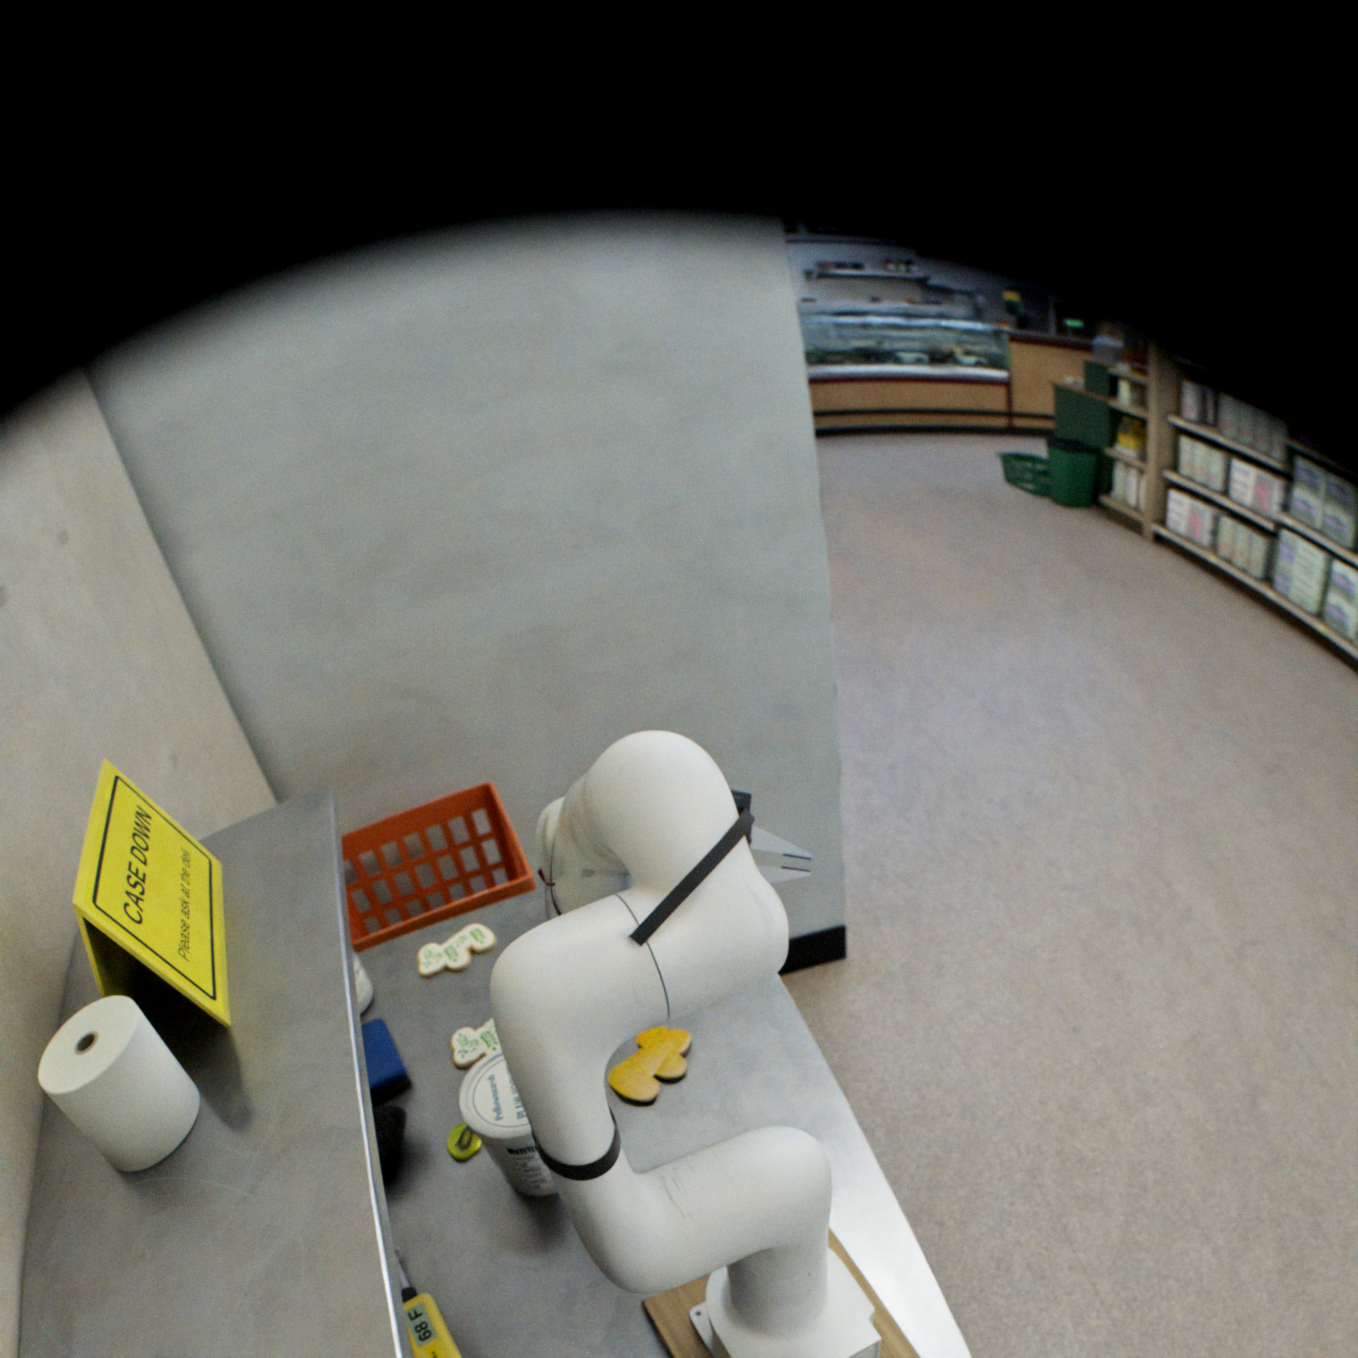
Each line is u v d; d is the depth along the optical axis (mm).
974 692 2918
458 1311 982
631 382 1022
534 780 1707
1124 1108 2019
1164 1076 2043
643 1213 631
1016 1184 1973
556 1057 524
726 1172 651
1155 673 2939
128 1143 512
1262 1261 1796
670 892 496
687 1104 1057
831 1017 2252
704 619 1475
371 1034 1145
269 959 605
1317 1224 1809
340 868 654
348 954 601
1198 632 3134
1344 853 2347
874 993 2270
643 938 501
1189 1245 1843
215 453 944
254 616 1236
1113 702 2834
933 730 2808
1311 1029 2046
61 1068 476
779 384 1054
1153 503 3514
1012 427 5081
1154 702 2825
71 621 725
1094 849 2437
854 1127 1011
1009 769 2661
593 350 954
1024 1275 1876
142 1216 517
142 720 926
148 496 964
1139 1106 2016
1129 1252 1860
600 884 612
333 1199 497
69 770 710
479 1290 989
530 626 1414
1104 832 2470
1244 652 3036
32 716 636
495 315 860
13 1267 516
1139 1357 1756
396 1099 1128
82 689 751
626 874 609
